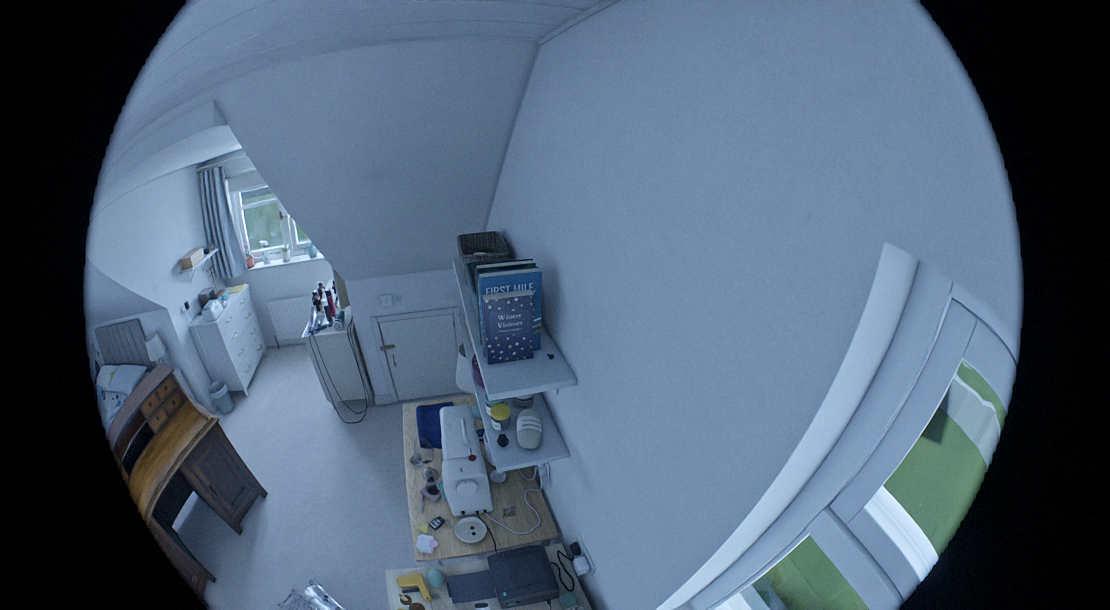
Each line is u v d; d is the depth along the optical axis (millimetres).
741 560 513
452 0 457
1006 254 64
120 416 687
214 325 2112
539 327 916
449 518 1201
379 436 2420
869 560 242
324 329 2348
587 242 705
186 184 1919
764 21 228
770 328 308
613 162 564
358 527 1681
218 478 1264
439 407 1764
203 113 551
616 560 711
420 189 1413
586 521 897
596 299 696
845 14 144
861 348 237
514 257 1337
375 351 2539
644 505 574
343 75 724
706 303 400
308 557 1367
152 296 1461
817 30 179
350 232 1609
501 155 1310
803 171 246
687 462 451
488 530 1170
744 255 333
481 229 1948
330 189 1216
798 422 273
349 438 2347
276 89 658
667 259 465
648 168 474
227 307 2338
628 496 635
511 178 1253
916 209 149
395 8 448
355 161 1106
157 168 872
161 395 1122
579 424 867
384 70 762
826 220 233
